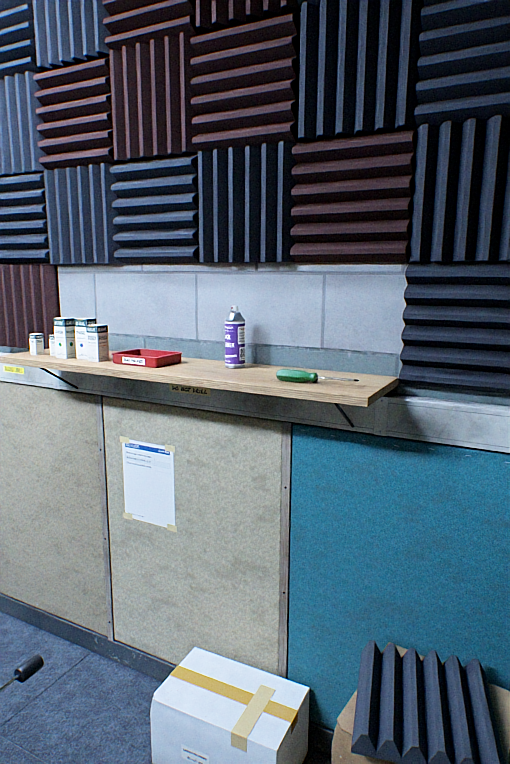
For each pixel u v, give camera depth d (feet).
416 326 4.253
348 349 4.612
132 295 5.615
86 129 5.426
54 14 5.345
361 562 4.747
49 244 5.830
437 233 3.971
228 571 5.466
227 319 4.725
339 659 5.024
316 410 4.670
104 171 5.315
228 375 4.452
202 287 5.196
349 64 4.107
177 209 5.098
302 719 5.042
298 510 4.959
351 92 4.162
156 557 5.905
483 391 4.113
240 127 4.673
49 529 6.680
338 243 4.427
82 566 6.507
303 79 4.240
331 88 4.222
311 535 4.939
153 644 6.158
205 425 5.292
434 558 4.430
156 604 6.027
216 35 4.528
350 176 4.274
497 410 3.983
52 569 6.785
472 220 3.899
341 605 4.916
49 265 5.978
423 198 3.982
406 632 4.659
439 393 4.318
